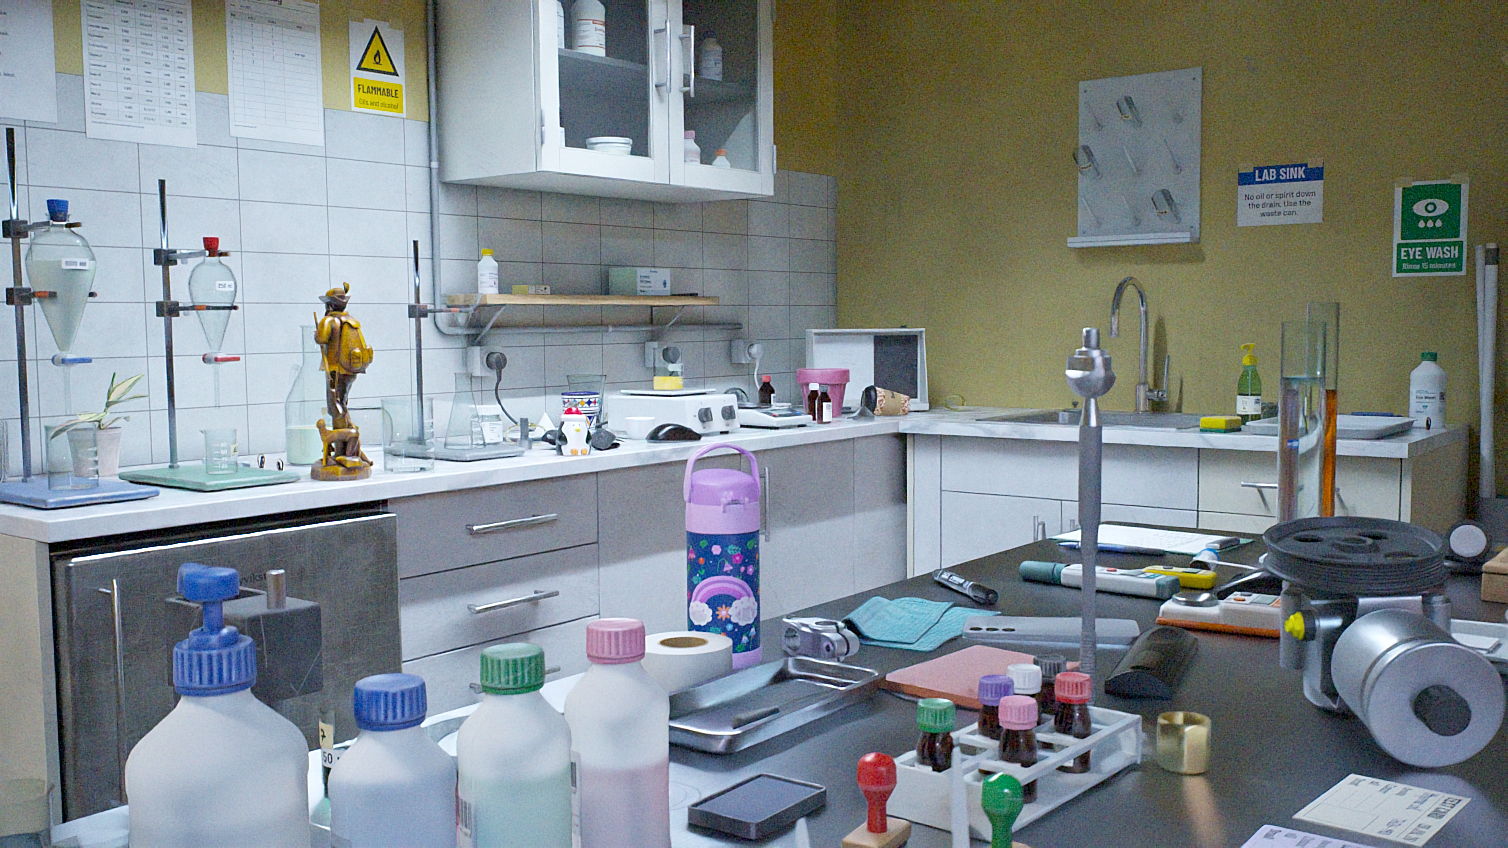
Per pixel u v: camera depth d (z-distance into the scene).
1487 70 3.155
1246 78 3.489
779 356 4.083
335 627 2.191
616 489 2.746
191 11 2.587
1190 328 3.622
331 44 2.831
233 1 2.653
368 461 2.326
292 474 2.234
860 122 4.209
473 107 2.974
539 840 0.705
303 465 2.516
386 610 2.268
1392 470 2.816
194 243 2.613
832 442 3.336
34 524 1.852
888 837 0.786
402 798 0.637
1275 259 3.476
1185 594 1.403
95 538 2.001
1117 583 1.532
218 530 2.094
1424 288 3.268
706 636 1.192
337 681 2.199
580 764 0.766
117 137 2.486
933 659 1.211
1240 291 3.535
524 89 2.873
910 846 0.808
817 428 3.263
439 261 3.049
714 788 0.911
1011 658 1.211
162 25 2.544
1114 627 1.335
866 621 1.344
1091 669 1.001
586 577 2.690
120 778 1.882
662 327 3.639
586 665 2.700
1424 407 3.118
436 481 2.339
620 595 2.768
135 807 0.577
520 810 0.700
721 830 0.831
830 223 4.261
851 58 4.213
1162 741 0.938
